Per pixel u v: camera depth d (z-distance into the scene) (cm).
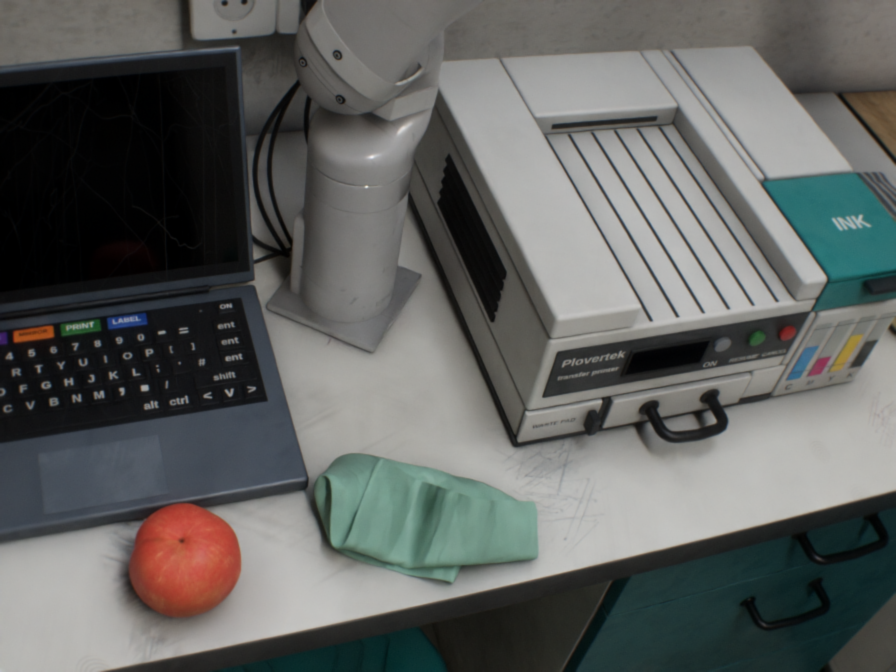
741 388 99.1
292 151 118.2
